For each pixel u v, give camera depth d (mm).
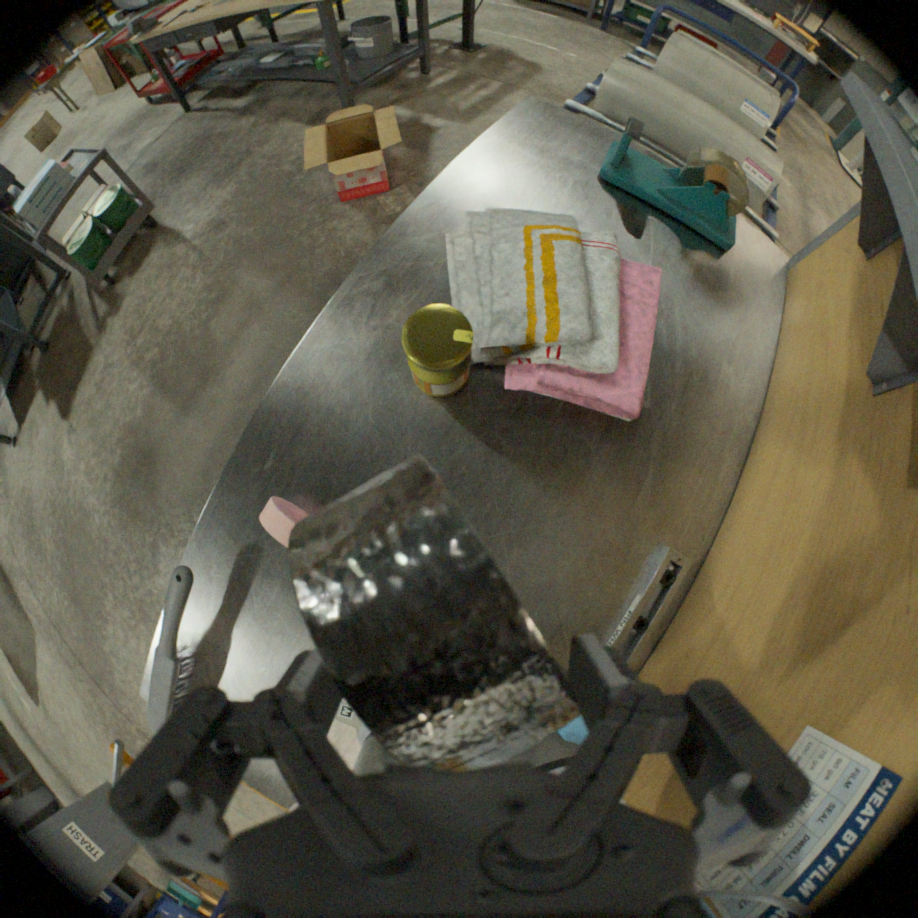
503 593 111
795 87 466
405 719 102
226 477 444
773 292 482
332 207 1410
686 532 441
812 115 1785
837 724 118
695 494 446
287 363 459
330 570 122
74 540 1245
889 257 198
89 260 1110
